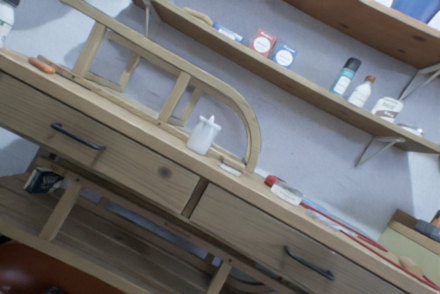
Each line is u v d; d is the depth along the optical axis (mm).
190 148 802
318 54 1249
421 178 1263
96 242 992
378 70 1245
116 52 1278
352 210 1279
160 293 853
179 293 960
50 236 830
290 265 715
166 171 713
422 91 1245
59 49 1285
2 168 1320
